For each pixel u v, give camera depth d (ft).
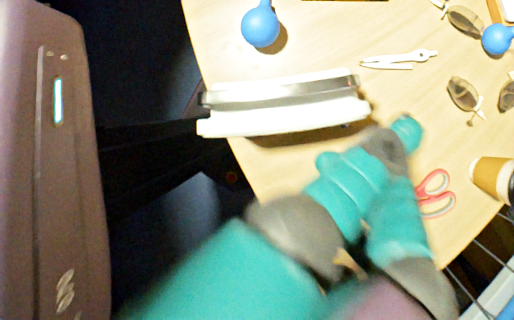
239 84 0.633
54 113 0.251
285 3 1.117
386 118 0.913
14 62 0.209
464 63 1.057
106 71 3.078
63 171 0.220
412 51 1.066
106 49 3.262
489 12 1.218
